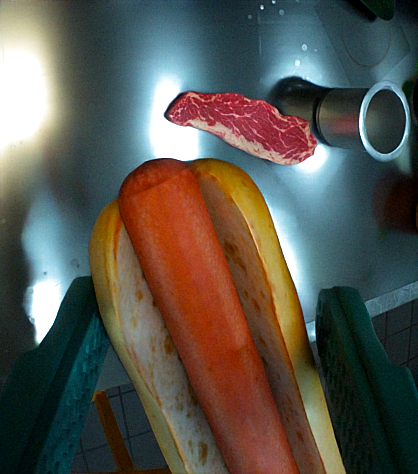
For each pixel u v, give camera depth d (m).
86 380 0.104
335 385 0.107
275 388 0.126
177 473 0.122
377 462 0.075
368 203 0.464
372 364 0.096
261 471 0.114
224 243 0.112
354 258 0.472
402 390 0.089
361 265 0.478
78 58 0.327
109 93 0.342
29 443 0.076
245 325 0.111
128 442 1.464
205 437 0.129
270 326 0.112
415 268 0.515
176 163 0.099
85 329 0.107
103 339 0.120
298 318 0.115
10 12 0.299
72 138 0.338
